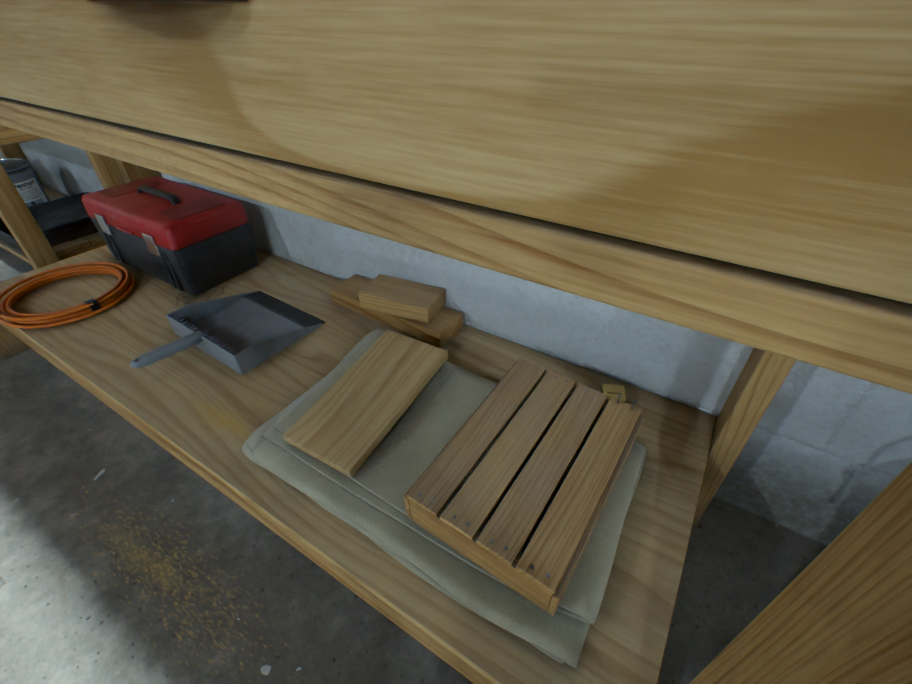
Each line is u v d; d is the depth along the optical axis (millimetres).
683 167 99
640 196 107
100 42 192
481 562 536
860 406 647
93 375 857
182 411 782
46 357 1012
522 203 124
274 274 1173
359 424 705
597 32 94
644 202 107
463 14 106
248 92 159
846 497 731
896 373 98
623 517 597
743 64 84
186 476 909
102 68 201
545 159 114
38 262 1394
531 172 118
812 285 101
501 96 112
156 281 1143
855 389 638
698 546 795
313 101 145
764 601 723
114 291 1055
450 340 948
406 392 746
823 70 79
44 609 711
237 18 144
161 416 773
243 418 770
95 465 930
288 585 741
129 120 212
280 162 176
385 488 647
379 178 147
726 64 86
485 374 862
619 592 545
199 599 723
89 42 196
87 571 758
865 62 76
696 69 88
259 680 637
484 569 543
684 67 89
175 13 158
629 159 104
